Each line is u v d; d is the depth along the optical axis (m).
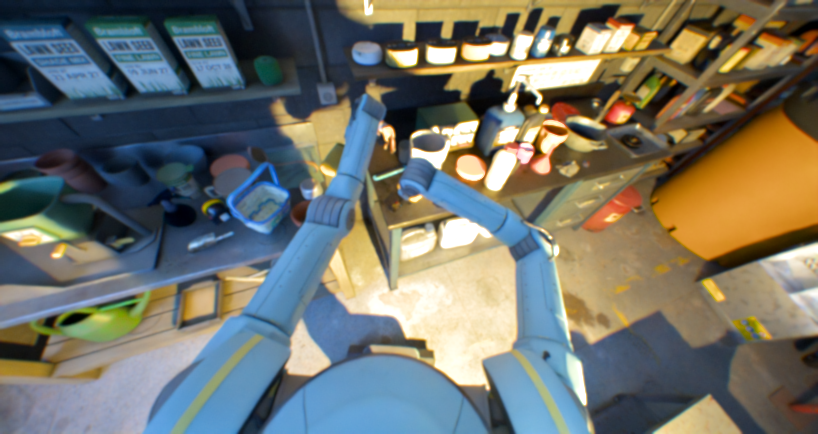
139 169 1.028
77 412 1.258
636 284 1.963
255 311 0.412
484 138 1.284
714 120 1.956
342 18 0.966
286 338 0.415
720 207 1.931
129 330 1.265
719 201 1.930
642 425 1.335
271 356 0.347
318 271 0.505
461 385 0.412
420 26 1.082
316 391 0.291
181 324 1.296
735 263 2.066
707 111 1.945
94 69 0.686
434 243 1.627
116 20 0.645
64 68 0.663
